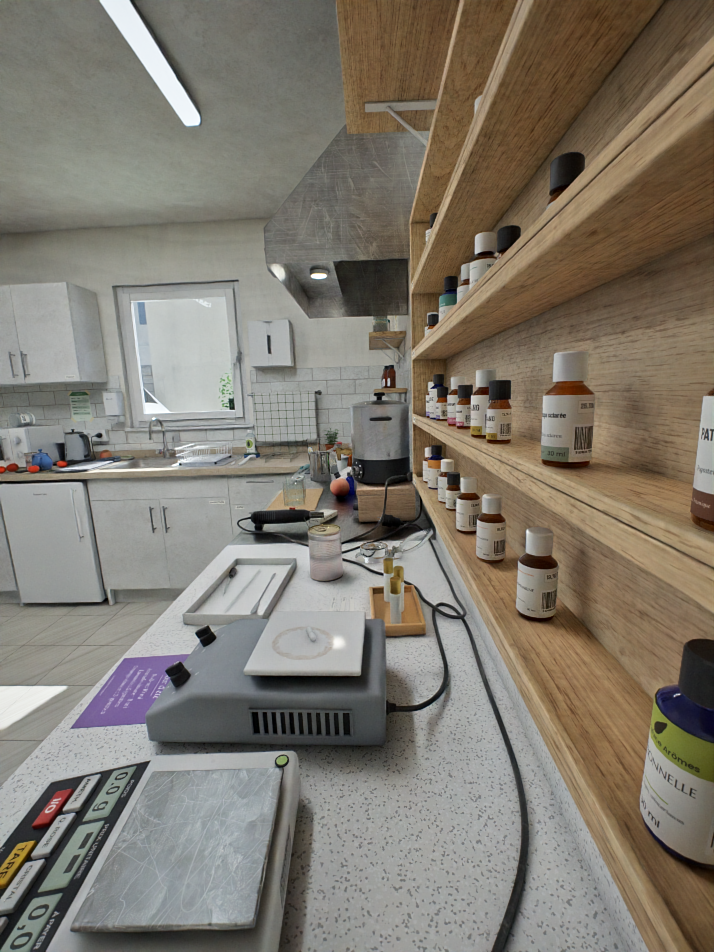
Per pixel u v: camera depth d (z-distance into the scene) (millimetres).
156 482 2560
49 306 2643
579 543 365
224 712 470
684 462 238
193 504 2584
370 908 324
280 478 2545
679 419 241
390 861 358
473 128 374
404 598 821
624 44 264
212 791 363
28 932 274
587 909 317
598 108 309
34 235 2844
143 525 2615
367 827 389
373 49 670
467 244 635
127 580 2688
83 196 2388
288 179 2310
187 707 471
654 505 192
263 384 3016
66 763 466
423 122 862
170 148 1972
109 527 2620
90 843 333
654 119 141
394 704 505
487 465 365
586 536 353
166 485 2563
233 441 3098
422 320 955
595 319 327
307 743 473
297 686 477
